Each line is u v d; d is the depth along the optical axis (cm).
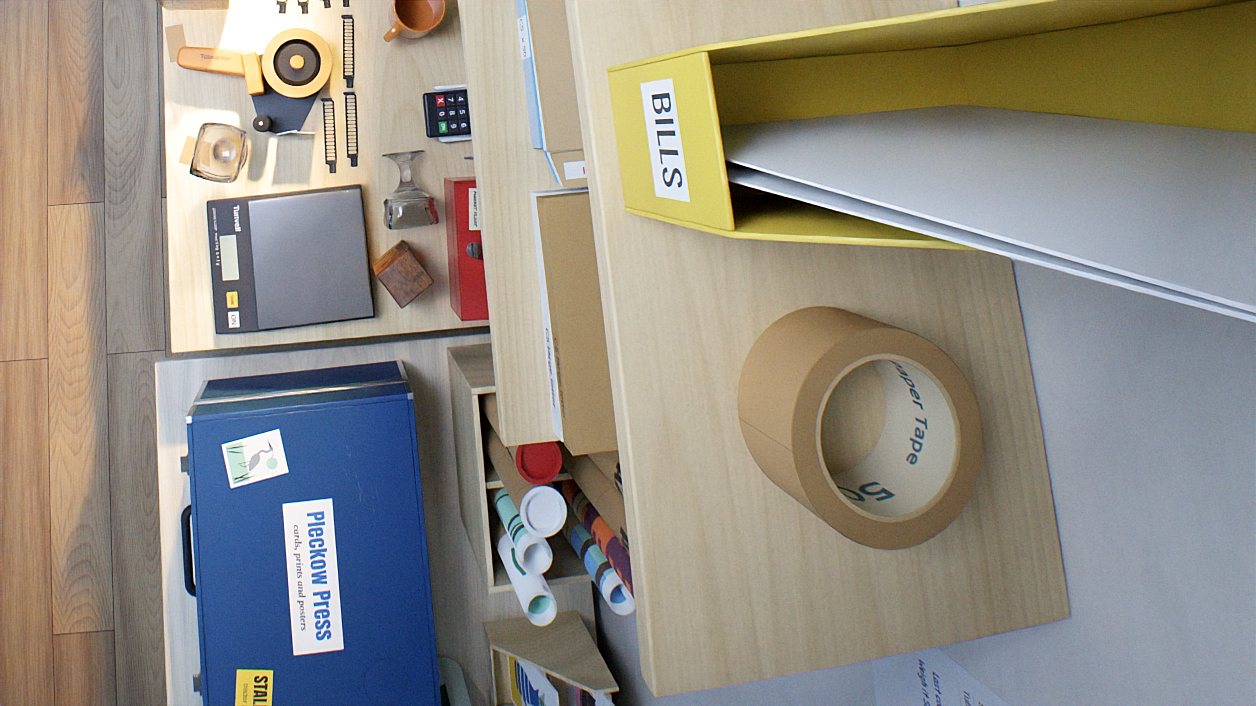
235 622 93.8
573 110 68.8
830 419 38.5
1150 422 33.2
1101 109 34.3
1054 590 37.1
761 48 32.2
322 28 116.3
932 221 22.0
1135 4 25.4
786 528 37.3
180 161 111.2
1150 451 33.2
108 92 201.0
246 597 94.5
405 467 98.6
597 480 84.3
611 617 108.0
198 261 108.5
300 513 96.9
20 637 173.3
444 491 112.6
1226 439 29.8
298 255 105.5
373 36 116.4
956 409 34.4
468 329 124.9
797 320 38.4
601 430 63.0
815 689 59.5
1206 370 30.7
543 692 97.5
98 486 181.2
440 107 111.6
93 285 190.8
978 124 34.9
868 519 33.2
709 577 36.7
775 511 37.5
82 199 195.0
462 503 109.3
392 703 92.6
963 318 39.9
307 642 93.7
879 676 51.8
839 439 38.3
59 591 175.8
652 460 37.8
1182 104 30.6
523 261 70.2
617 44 42.2
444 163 113.0
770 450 35.6
